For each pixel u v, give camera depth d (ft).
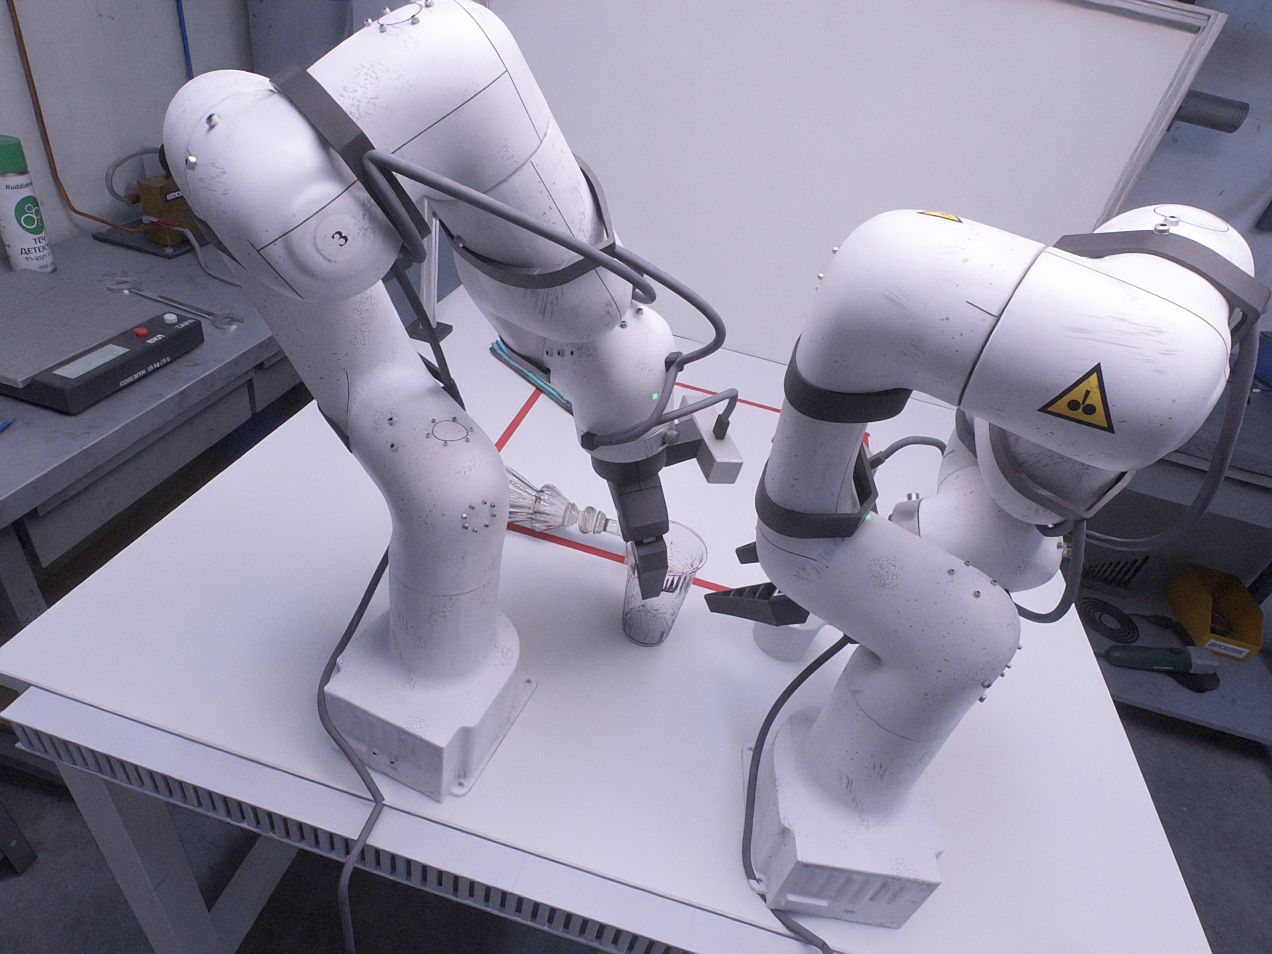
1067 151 3.422
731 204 3.898
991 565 1.637
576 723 2.076
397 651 1.786
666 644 2.379
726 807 1.947
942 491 1.808
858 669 1.591
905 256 1.038
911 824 1.726
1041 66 3.265
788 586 1.556
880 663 1.549
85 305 3.715
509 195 1.157
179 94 1.158
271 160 0.943
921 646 1.408
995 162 3.515
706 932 1.690
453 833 1.771
